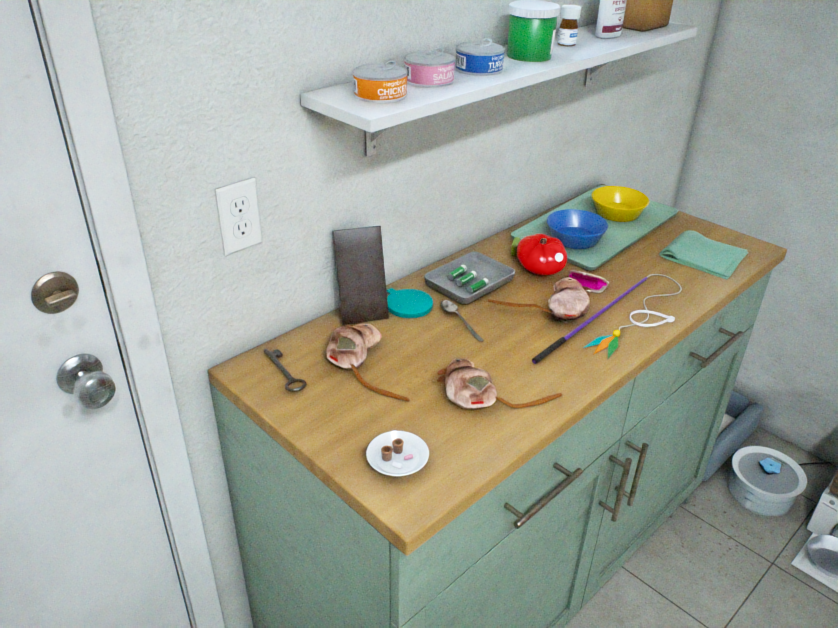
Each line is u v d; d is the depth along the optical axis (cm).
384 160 131.2
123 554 126.2
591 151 180.8
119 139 95.2
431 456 105.3
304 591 128.0
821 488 215.8
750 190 210.7
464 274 148.9
